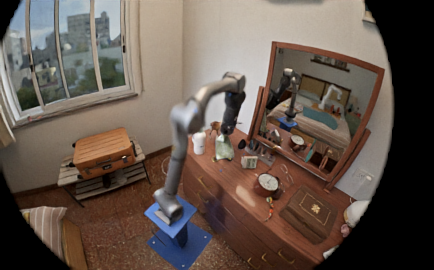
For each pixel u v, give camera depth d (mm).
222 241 790
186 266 589
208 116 1337
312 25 432
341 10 280
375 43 195
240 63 881
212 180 624
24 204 556
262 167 657
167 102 1580
